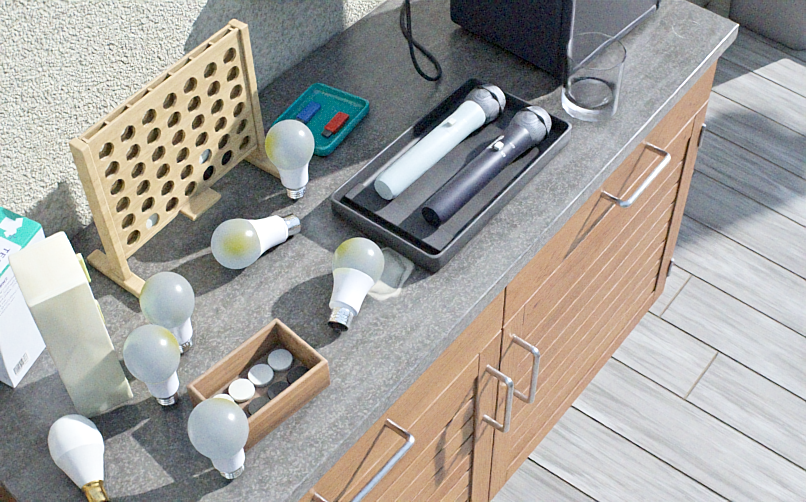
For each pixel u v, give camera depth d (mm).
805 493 1902
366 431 1143
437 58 1520
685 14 1587
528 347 1443
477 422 1510
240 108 1303
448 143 1344
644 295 1982
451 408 1402
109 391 1114
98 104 1244
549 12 1393
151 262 1275
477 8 1493
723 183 2455
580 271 1571
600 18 1447
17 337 1123
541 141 1373
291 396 1103
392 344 1186
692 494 1916
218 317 1217
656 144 1569
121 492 1065
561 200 1326
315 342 1190
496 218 1309
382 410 1150
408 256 1259
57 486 1069
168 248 1290
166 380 1081
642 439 2002
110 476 1078
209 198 1283
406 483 1406
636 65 1503
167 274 1109
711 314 2197
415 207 1319
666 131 1580
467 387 1412
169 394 1108
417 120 1387
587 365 1883
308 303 1228
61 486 1069
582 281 1605
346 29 1573
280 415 1108
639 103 1447
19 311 1110
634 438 2004
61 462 1044
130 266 1272
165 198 1240
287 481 1073
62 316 998
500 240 1285
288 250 1282
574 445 2000
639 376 2100
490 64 1508
